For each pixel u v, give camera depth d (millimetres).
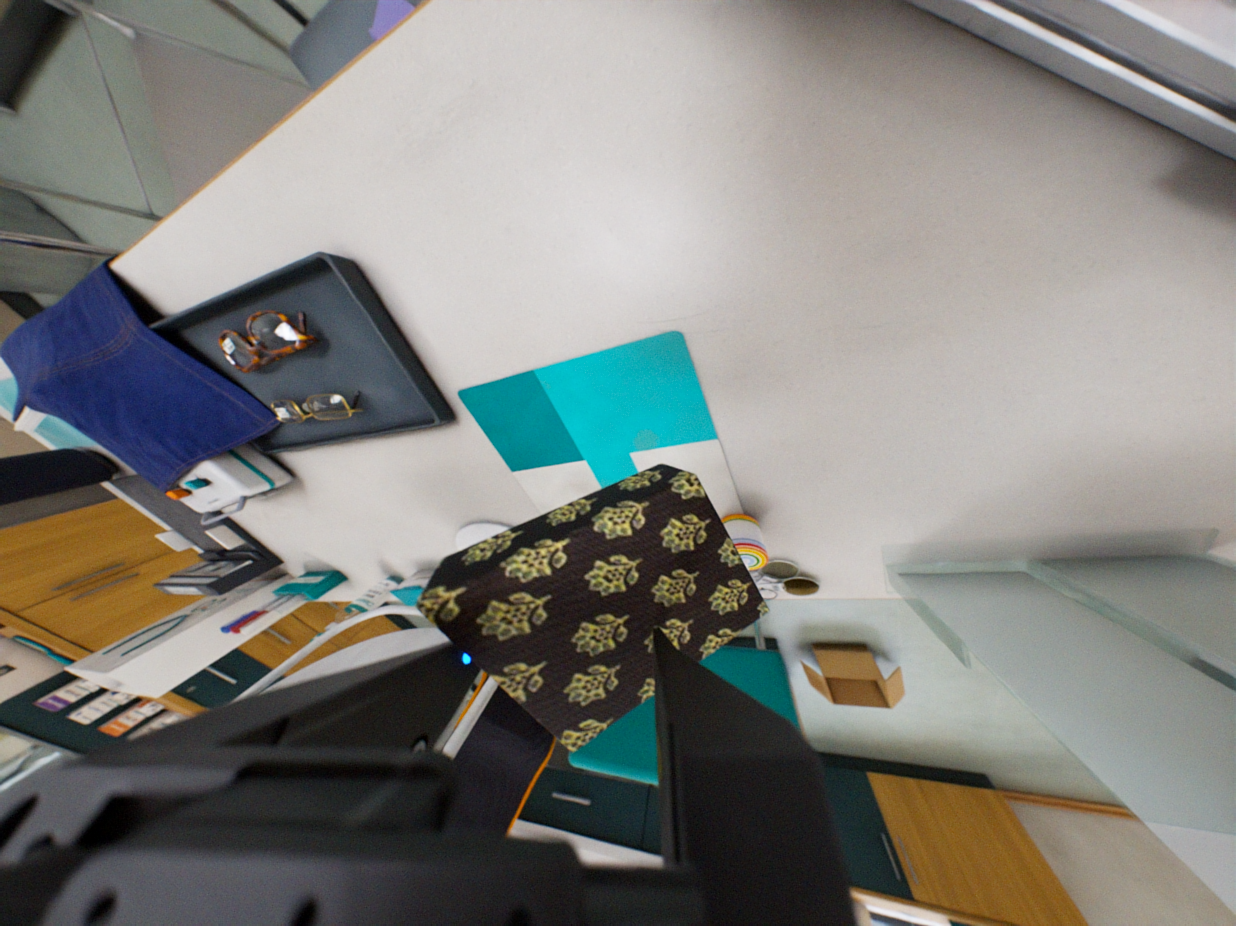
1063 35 129
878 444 245
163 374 326
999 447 229
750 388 241
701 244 200
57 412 327
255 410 348
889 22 143
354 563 517
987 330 194
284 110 655
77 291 315
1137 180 153
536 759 1100
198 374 325
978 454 234
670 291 217
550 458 315
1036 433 219
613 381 259
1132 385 195
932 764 1920
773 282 203
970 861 1562
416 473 369
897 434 238
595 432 289
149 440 338
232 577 505
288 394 332
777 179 177
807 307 207
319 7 686
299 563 557
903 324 201
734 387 243
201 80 655
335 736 60
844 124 161
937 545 283
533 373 269
